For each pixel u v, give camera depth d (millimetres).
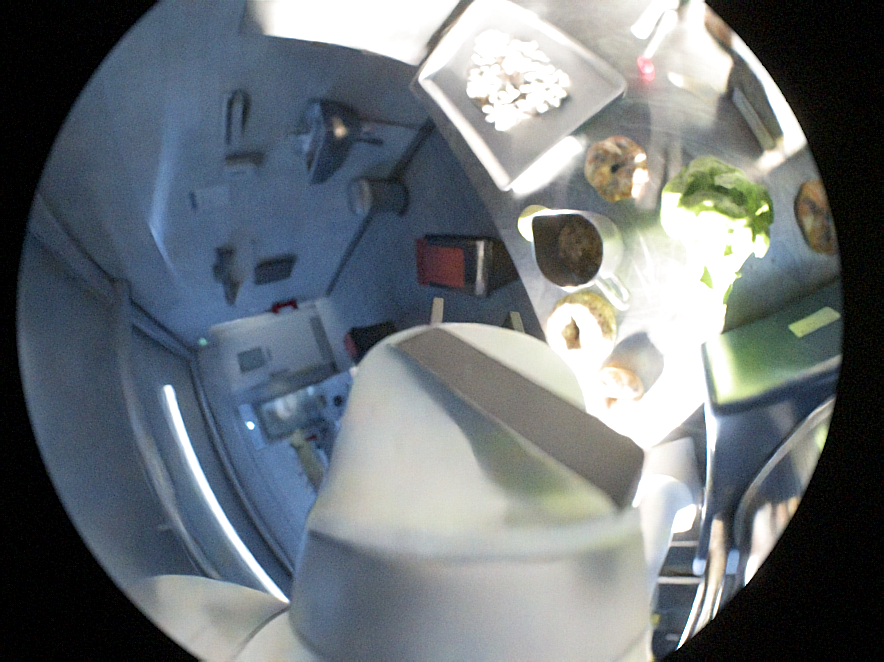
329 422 2368
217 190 1195
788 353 69
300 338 4550
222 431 3299
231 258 1818
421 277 1302
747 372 105
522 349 63
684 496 187
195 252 1557
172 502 934
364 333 2428
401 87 1141
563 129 295
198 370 3373
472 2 297
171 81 417
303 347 4525
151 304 1679
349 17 278
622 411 309
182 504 1016
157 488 892
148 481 875
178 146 739
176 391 2372
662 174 215
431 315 90
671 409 264
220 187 1190
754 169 106
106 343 991
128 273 1153
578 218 304
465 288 1118
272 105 896
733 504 78
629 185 240
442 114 457
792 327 77
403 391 54
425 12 313
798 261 82
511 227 426
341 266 3312
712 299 170
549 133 314
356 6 257
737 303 171
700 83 112
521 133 349
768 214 79
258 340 4095
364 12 277
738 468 84
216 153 954
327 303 4288
